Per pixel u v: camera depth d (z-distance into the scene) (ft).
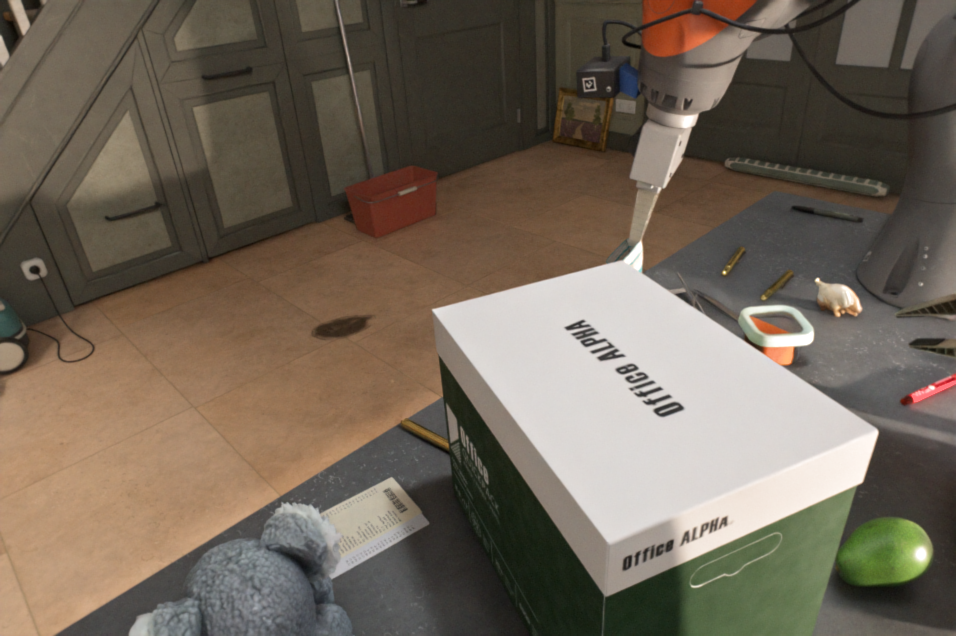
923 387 2.764
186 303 9.496
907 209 3.293
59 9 8.311
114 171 9.338
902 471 2.358
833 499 1.488
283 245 11.153
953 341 2.128
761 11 2.094
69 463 6.569
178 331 8.790
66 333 8.937
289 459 6.419
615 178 13.039
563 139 15.334
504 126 14.534
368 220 11.034
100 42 8.725
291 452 6.508
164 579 2.157
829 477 1.425
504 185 13.101
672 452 1.406
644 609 1.370
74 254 9.294
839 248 3.969
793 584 1.596
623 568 1.261
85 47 8.625
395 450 2.644
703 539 1.331
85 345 8.619
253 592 1.417
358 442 6.577
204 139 10.080
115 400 7.479
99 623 2.028
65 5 8.341
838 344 3.084
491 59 13.668
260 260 10.667
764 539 1.442
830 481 1.434
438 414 2.829
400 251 10.615
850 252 3.913
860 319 3.261
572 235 10.725
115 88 9.012
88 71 8.731
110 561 5.447
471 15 12.926
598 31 13.924
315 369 7.779
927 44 2.985
